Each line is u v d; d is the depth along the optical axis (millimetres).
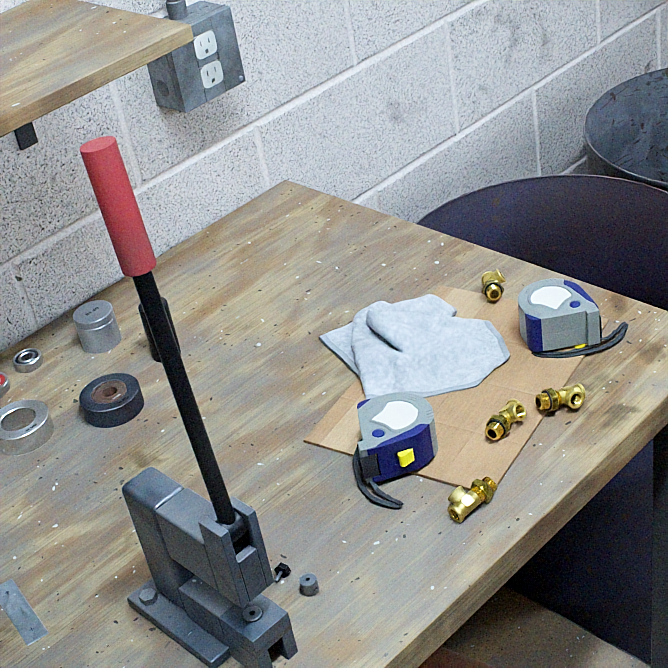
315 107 1714
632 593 1779
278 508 1145
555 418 1185
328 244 1532
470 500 1087
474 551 1058
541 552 1735
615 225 1893
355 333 1327
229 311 1441
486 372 1246
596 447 1141
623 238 1898
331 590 1048
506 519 1083
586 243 1939
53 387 1371
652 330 1275
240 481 1186
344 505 1133
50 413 1331
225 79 1500
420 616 1007
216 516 903
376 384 1256
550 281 1293
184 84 1457
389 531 1095
